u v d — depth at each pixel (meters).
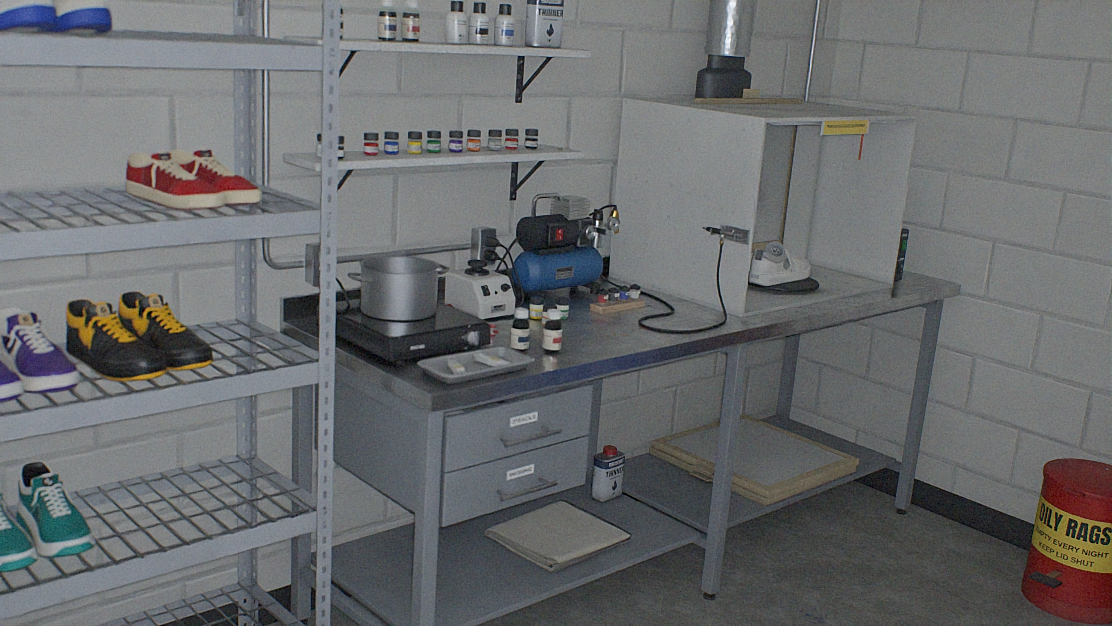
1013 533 3.854
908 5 3.900
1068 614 3.380
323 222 2.402
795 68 4.006
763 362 4.314
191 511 2.820
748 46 3.546
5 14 1.946
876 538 3.838
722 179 3.166
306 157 2.707
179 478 2.763
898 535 3.873
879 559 3.687
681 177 3.279
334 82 2.338
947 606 3.414
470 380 2.492
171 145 2.558
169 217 2.596
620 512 3.430
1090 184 3.517
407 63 2.923
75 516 2.333
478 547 3.146
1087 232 3.543
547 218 3.178
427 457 2.468
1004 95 3.686
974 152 3.789
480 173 3.172
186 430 2.757
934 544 3.824
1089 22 3.458
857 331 4.224
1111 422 3.562
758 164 3.065
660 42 3.522
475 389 2.458
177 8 2.492
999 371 3.822
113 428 2.630
